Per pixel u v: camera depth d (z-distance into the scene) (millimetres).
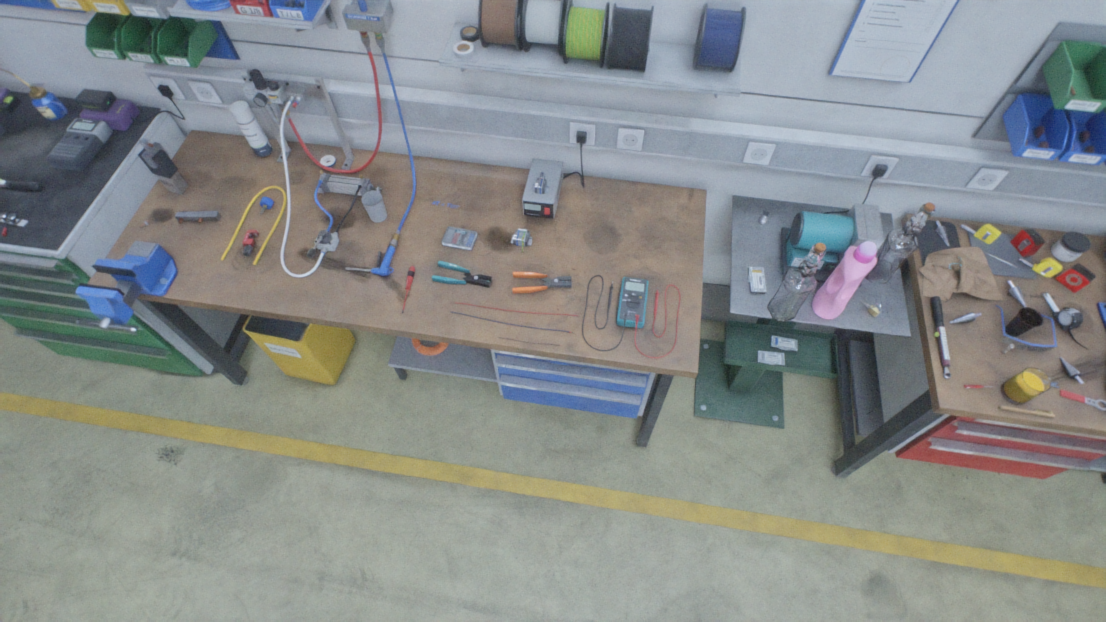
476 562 2358
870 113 1797
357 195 2133
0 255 1926
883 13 1518
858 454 2312
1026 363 1791
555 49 1691
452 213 2090
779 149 1900
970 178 1879
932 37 1550
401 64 1916
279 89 1937
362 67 1950
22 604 2284
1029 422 1711
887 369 2298
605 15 1519
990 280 1937
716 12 1535
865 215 1758
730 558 2364
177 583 2321
